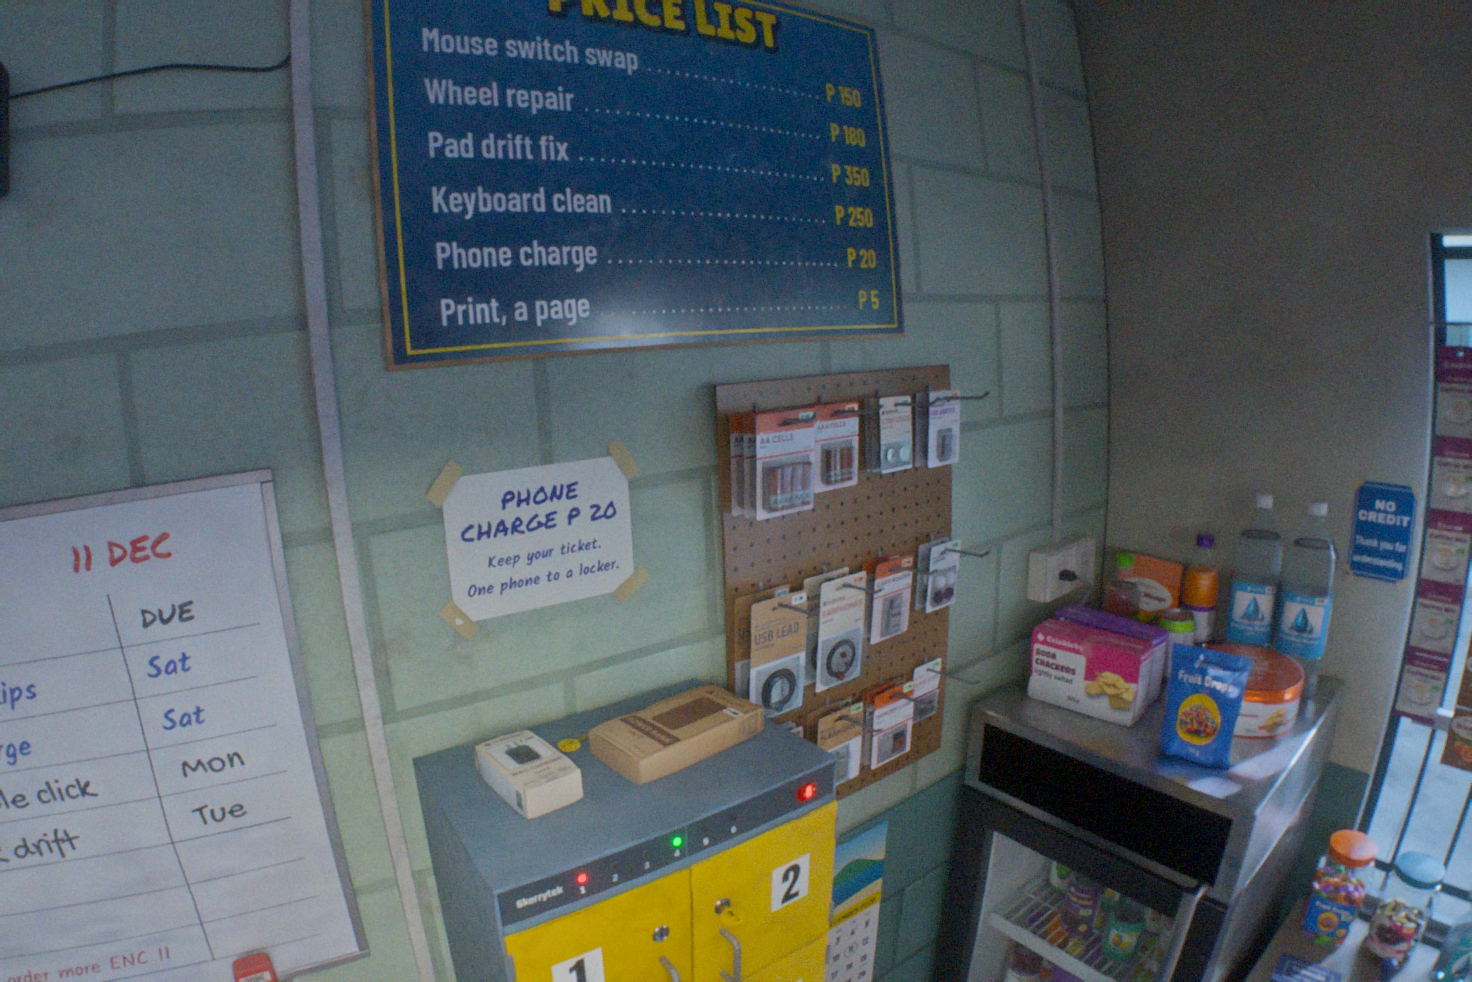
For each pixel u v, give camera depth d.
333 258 0.683
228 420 0.657
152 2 0.571
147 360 0.619
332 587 0.715
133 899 0.638
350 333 0.698
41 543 0.582
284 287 0.666
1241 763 0.796
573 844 0.593
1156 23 1.043
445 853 0.686
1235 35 0.919
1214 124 1.004
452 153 0.711
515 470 0.784
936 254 1.035
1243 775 0.770
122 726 0.626
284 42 0.631
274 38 0.627
